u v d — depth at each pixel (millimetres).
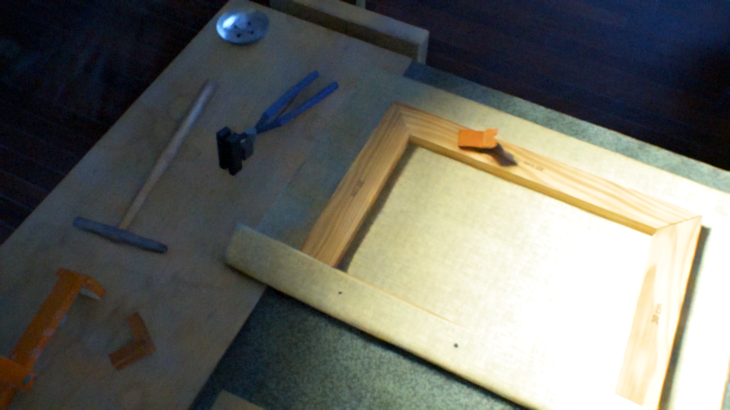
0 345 677
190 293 713
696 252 748
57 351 674
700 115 2007
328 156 819
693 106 2028
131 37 2171
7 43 2149
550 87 2066
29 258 735
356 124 849
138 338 662
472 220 769
